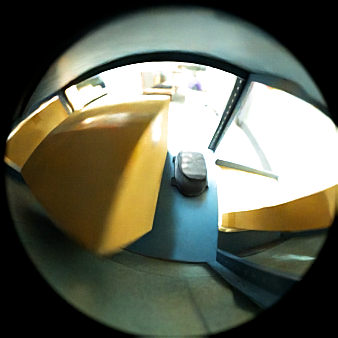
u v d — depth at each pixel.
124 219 0.073
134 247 0.203
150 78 1.224
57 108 0.204
